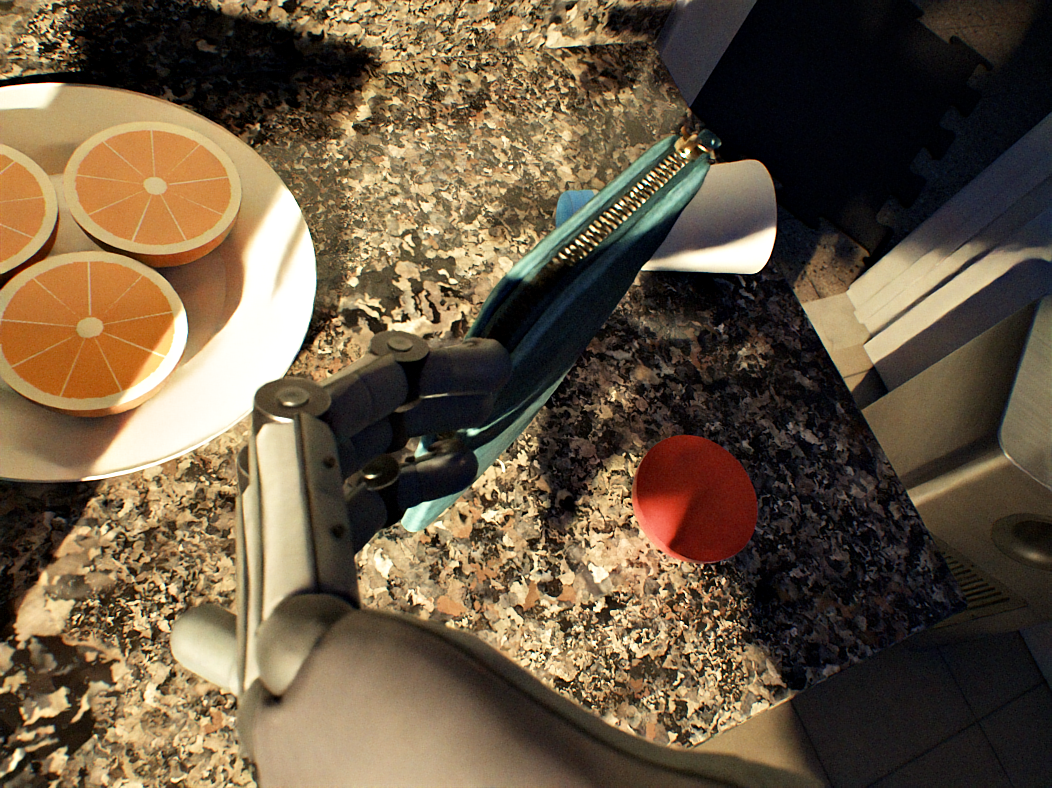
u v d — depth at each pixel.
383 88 0.470
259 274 0.382
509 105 0.493
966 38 2.363
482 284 0.433
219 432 0.340
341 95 0.460
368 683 0.110
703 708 0.371
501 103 0.492
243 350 0.363
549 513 0.390
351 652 0.113
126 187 0.355
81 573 0.322
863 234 1.872
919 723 1.407
